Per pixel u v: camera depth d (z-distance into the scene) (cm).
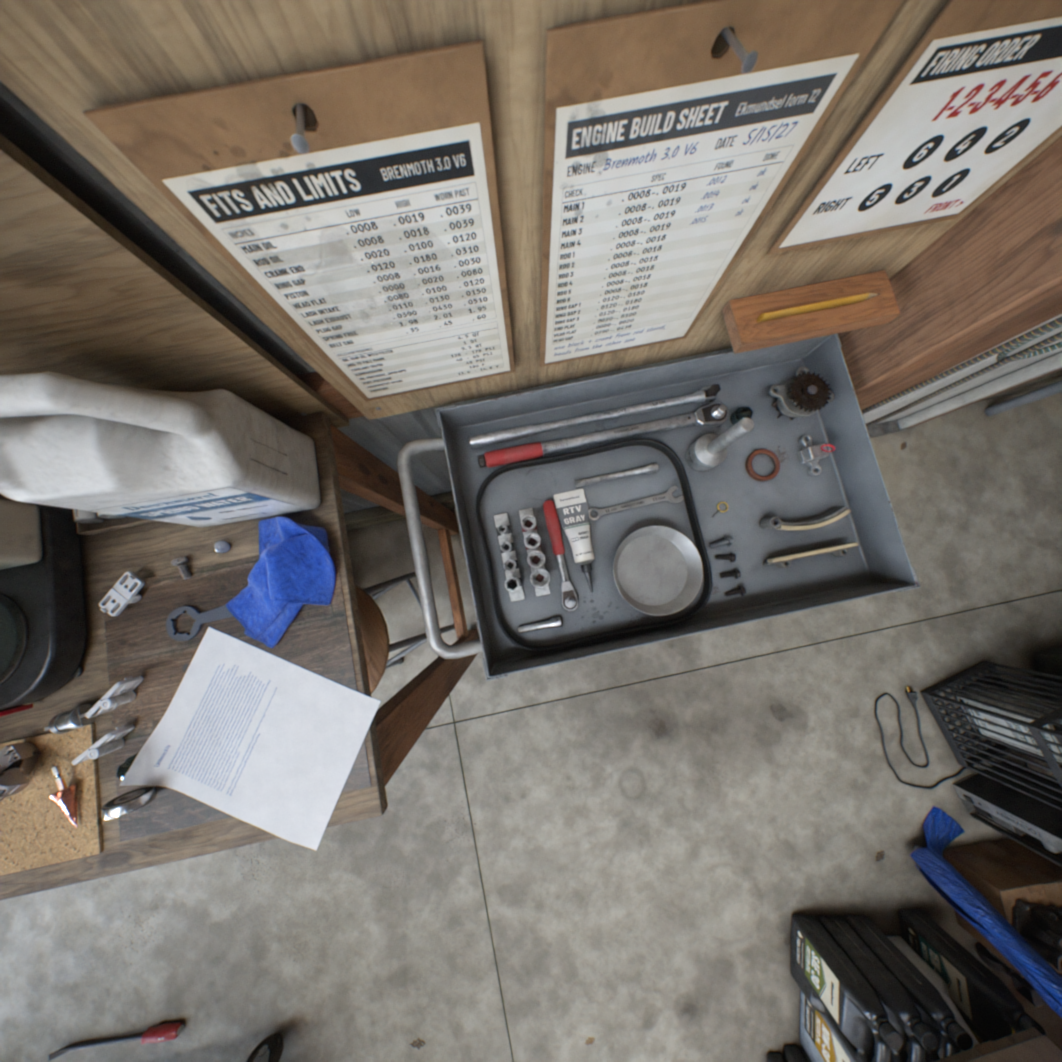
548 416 63.3
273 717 48.1
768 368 64.3
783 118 26.2
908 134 29.2
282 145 21.9
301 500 47.1
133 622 49.5
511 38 20.1
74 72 18.2
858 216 36.4
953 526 141.6
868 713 133.8
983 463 144.5
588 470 62.2
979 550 140.6
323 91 20.1
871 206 35.6
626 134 25.1
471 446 61.1
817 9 20.9
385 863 128.2
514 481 62.0
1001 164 33.9
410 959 124.8
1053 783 118.0
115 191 27.3
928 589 138.9
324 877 127.8
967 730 123.1
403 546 141.1
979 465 144.4
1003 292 40.4
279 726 47.9
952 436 145.8
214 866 128.2
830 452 62.4
